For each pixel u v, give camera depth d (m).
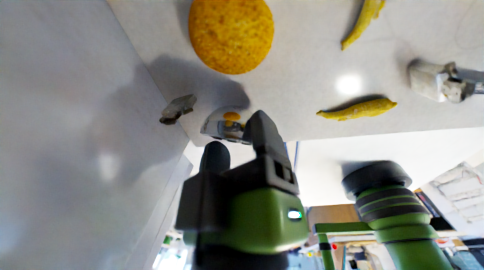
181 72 0.143
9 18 0.054
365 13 0.087
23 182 0.057
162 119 0.129
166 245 2.633
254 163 0.084
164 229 0.177
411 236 0.214
